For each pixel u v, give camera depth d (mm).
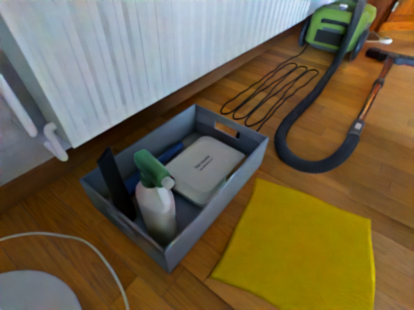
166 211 406
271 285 462
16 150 525
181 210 572
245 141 674
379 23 1643
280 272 481
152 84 597
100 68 454
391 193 641
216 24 682
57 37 371
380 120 890
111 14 423
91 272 467
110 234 525
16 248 495
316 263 497
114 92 515
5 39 357
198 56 695
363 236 545
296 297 449
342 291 460
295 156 675
